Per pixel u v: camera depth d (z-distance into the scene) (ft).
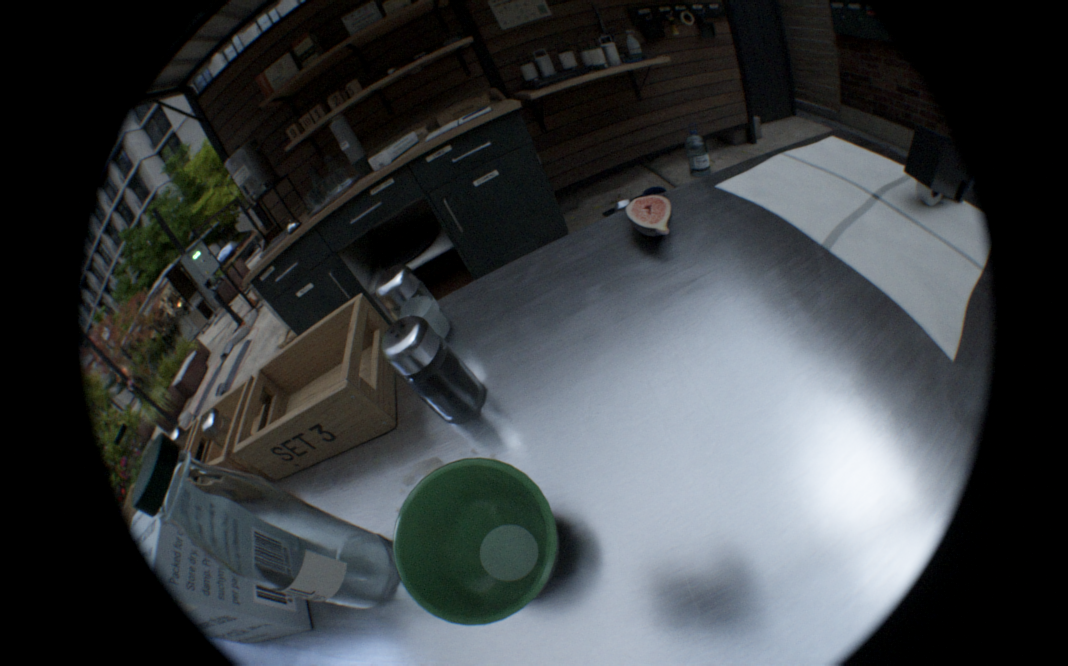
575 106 5.860
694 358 0.677
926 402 0.337
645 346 0.748
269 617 0.368
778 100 7.485
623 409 0.664
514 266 1.154
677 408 0.618
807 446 0.446
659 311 0.800
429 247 5.287
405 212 6.108
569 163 6.615
